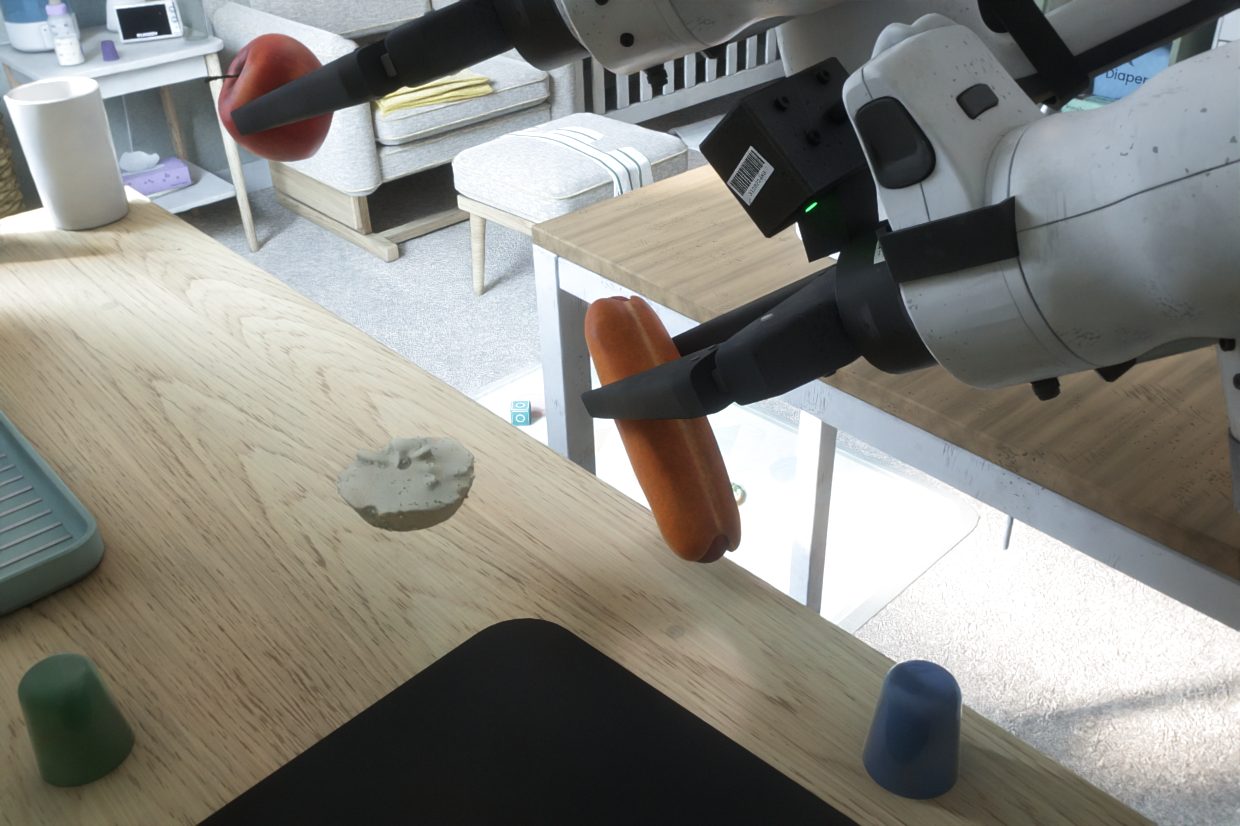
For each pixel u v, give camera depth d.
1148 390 0.641
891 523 1.998
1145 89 0.332
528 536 0.571
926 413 0.634
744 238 0.843
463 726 0.461
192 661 0.502
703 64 4.659
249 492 0.612
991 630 1.772
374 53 0.502
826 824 0.415
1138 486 0.563
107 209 0.943
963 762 0.441
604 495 0.599
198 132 3.368
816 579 1.357
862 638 1.766
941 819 0.419
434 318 2.756
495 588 0.538
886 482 2.104
